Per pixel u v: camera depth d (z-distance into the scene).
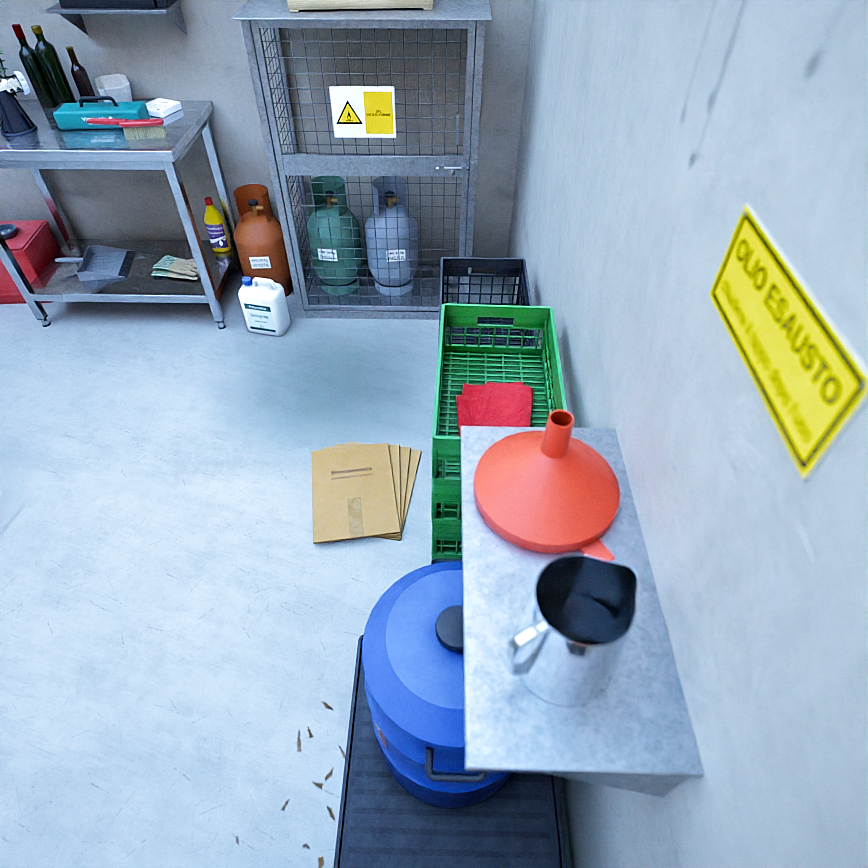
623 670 0.835
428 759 1.083
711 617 0.736
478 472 1.036
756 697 0.629
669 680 0.825
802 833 0.547
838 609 0.503
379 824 1.436
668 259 0.896
